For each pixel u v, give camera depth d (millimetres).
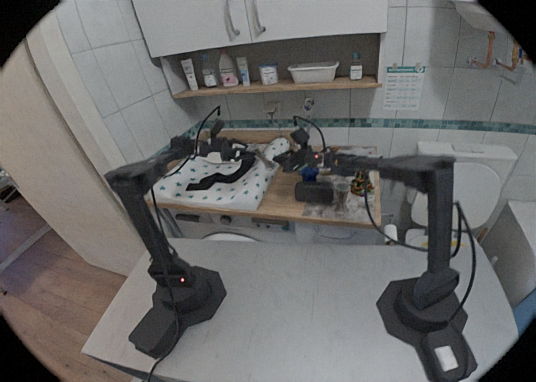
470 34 817
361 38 940
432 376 453
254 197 927
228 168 1193
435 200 417
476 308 566
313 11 745
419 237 1288
